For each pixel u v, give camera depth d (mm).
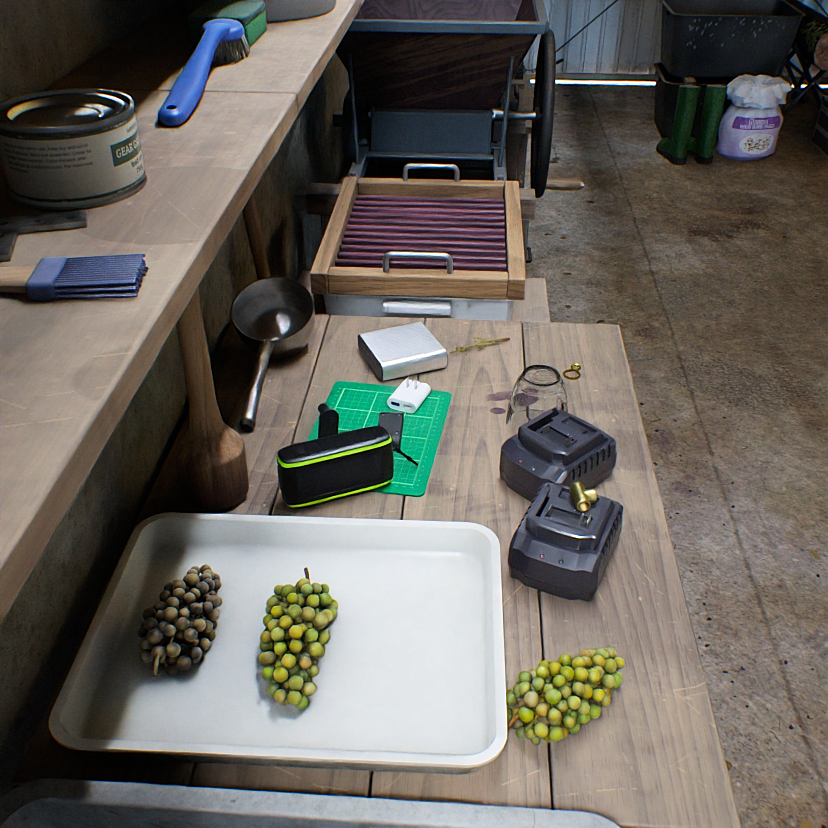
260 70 887
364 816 712
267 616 904
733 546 2206
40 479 362
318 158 2350
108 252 539
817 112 5158
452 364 1384
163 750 783
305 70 886
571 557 956
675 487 2393
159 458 1205
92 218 581
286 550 1039
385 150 2177
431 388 1329
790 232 3765
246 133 724
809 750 1738
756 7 4713
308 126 2191
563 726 826
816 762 1717
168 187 626
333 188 2051
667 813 777
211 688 881
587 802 786
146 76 869
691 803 785
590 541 956
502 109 2127
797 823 1616
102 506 1019
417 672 897
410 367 1340
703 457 2500
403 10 2298
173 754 801
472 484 1145
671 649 925
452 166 1888
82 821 736
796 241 3690
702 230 3783
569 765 816
